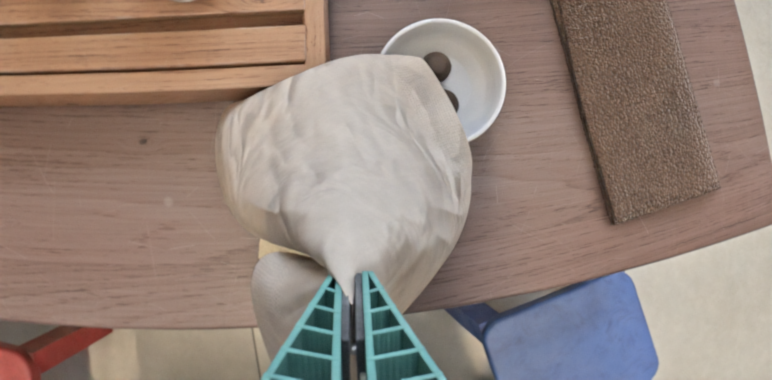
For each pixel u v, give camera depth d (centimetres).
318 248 13.3
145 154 28.4
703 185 36.3
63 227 25.1
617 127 36.4
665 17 40.6
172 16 27.3
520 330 57.8
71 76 24.3
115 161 27.6
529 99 36.6
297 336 9.4
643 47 39.2
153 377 58.2
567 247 33.5
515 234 33.0
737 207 37.7
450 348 72.5
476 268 31.6
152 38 26.4
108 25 29.6
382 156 20.9
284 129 22.9
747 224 37.4
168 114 29.7
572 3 38.9
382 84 29.3
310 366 8.7
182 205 28.1
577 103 37.4
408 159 22.8
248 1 28.8
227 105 31.1
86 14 25.6
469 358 72.6
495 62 34.1
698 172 36.6
